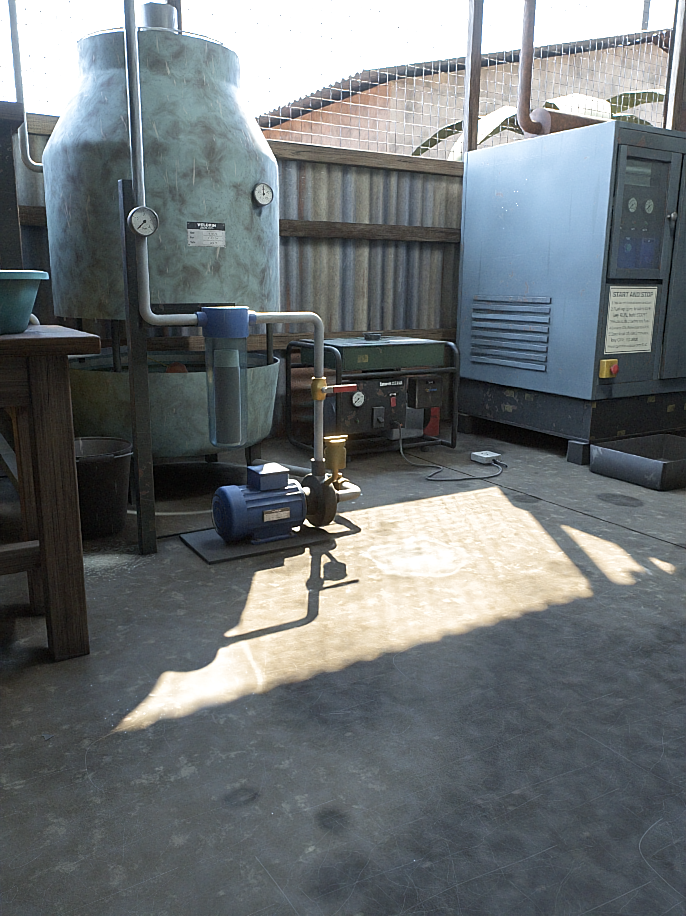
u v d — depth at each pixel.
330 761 1.136
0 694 1.310
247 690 1.331
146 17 2.323
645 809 1.039
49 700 1.293
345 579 1.832
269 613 1.640
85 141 2.134
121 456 2.060
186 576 1.841
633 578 1.856
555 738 1.200
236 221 2.265
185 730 1.211
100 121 2.136
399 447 3.152
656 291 2.991
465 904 0.877
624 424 3.073
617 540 2.131
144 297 1.797
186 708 1.273
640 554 2.022
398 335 3.662
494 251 3.299
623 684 1.364
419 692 1.330
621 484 2.729
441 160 3.584
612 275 2.826
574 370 2.980
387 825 1.004
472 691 1.335
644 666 1.429
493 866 0.935
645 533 2.193
